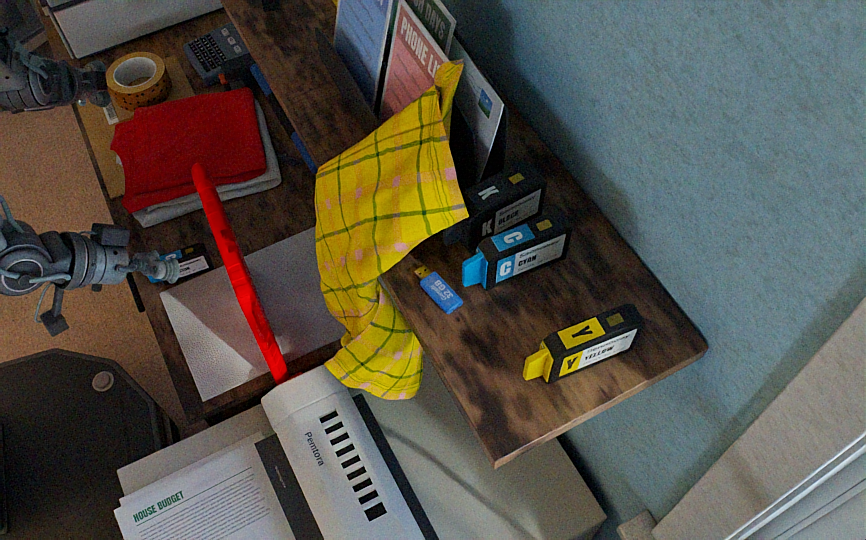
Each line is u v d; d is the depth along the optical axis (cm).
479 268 67.4
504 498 107.1
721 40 49.7
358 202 72.8
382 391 88.7
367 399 115.5
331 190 76.6
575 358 62.2
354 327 84.7
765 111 48.7
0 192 230.1
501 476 108.8
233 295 122.9
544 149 78.8
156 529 104.7
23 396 166.3
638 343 66.7
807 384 53.6
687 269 65.1
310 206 132.7
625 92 62.5
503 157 73.2
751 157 51.8
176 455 111.2
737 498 70.0
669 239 65.7
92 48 152.3
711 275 62.1
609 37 61.2
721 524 75.2
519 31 74.7
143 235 130.0
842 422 51.7
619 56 61.1
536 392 64.5
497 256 65.5
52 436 161.2
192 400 113.7
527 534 104.3
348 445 104.8
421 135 66.0
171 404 192.1
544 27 70.0
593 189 74.6
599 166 71.6
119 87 141.8
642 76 59.4
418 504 103.5
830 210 47.0
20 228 84.3
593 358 63.9
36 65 104.0
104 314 206.5
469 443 111.5
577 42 65.9
